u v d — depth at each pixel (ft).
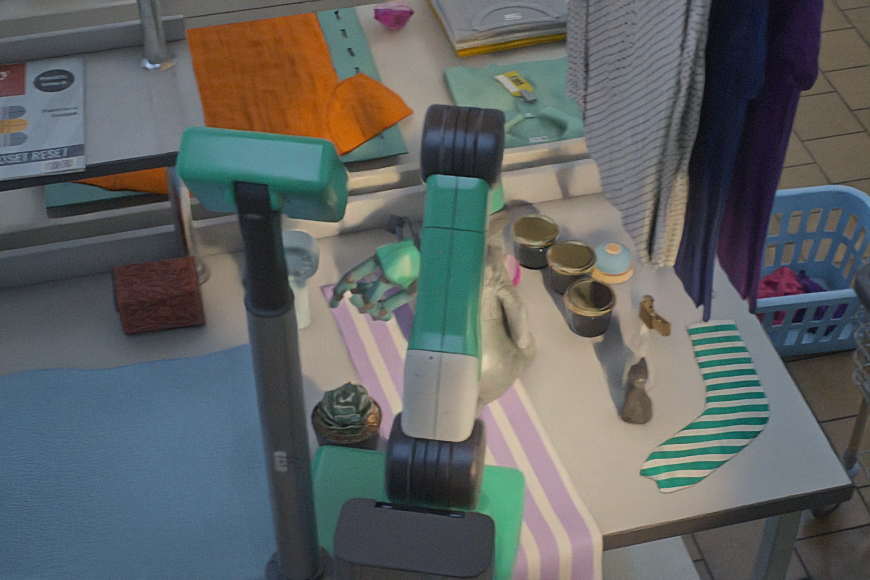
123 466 7.284
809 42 6.217
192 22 7.624
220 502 7.120
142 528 7.007
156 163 6.796
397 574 5.515
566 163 8.673
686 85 6.215
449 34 9.913
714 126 6.703
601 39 7.375
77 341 7.934
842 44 15.198
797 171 13.687
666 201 6.779
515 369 7.491
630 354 7.858
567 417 7.533
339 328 7.985
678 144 6.451
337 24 10.019
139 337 7.955
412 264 6.892
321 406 7.056
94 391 7.646
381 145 9.049
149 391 7.649
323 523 6.261
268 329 4.986
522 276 8.302
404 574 5.508
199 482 7.204
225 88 9.449
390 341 7.918
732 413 7.531
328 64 9.646
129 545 6.935
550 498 7.141
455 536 5.587
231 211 4.901
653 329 7.994
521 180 8.615
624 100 7.144
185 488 7.183
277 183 4.558
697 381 7.714
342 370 7.775
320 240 8.527
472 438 5.902
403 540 5.574
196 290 7.770
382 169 8.635
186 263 7.919
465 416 5.866
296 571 5.925
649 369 7.601
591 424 7.498
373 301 6.979
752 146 6.908
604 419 7.523
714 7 6.528
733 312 8.090
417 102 9.500
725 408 7.554
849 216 12.239
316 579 5.992
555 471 7.265
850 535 10.651
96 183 8.769
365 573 5.543
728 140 6.663
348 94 9.406
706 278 7.154
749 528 10.697
